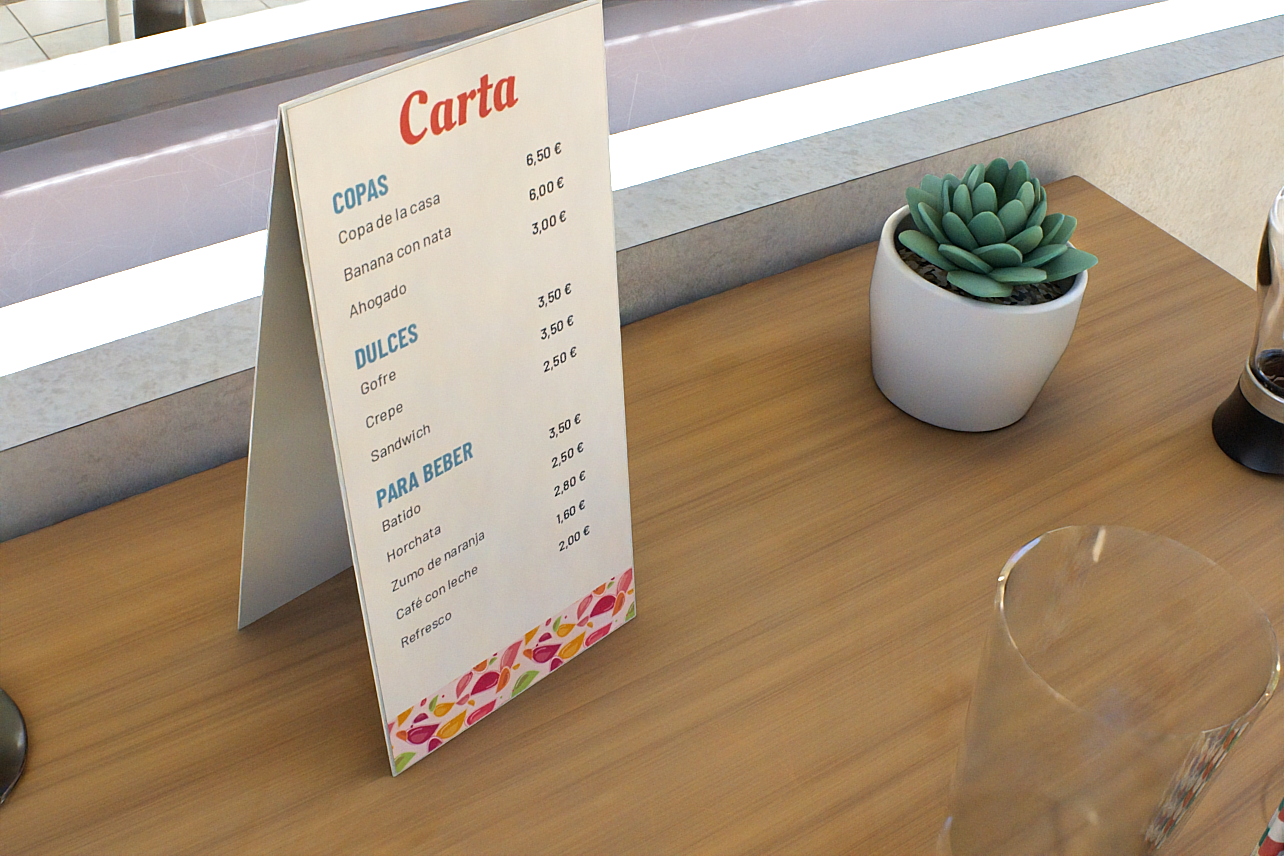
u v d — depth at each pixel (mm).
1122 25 898
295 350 430
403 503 433
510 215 426
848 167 724
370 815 458
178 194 603
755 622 535
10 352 562
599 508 497
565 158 433
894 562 564
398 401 419
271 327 415
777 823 469
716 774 482
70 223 580
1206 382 671
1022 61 839
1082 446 627
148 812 449
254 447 447
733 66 747
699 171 707
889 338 613
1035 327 586
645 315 683
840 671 520
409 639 454
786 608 541
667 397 627
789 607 542
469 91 400
